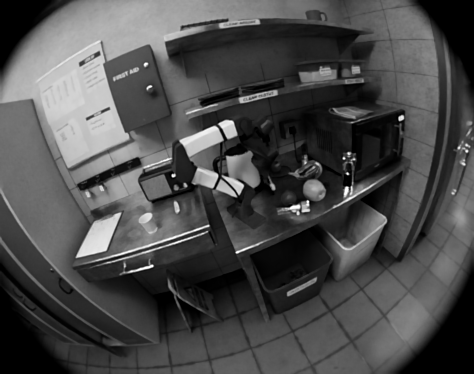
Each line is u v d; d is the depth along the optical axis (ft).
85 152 2.596
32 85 1.759
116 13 1.846
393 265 3.521
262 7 2.422
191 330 3.587
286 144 3.670
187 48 2.275
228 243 4.304
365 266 3.914
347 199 2.333
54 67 1.835
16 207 1.337
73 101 2.195
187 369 2.685
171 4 2.062
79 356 2.539
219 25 1.728
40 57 1.614
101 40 1.963
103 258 2.028
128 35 2.107
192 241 2.267
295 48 2.899
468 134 2.415
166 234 2.250
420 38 1.444
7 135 1.284
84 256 2.091
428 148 2.263
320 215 2.255
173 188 2.952
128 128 2.373
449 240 2.971
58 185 2.445
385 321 2.436
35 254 1.563
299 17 2.625
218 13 2.332
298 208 2.348
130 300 3.300
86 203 2.982
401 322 2.187
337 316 3.102
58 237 2.063
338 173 2.925
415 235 3.044
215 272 4.630
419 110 2.203
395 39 1.950
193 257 4.207
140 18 2.032
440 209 2.901
